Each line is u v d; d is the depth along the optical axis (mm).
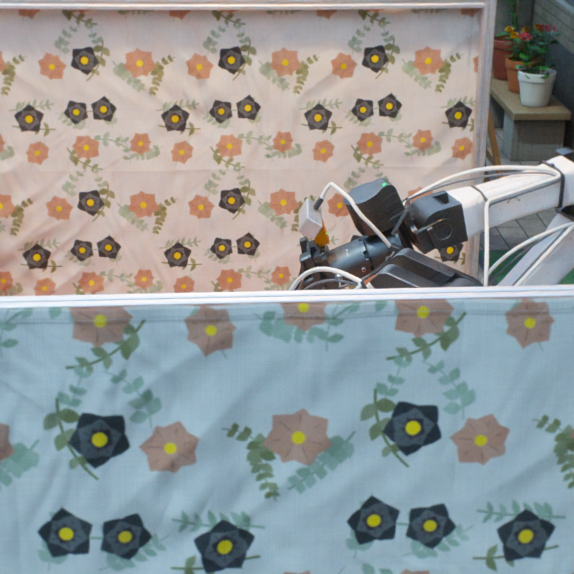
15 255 2492
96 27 2367
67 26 2364
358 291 1098
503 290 1107
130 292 2533
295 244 2530
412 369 1104
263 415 1105
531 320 1094
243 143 2461
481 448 1130
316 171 2485
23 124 2414
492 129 5642
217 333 1074
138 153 2445
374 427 1118
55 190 2462
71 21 2362
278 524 1138
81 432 1094
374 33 2415
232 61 2409
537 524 1161
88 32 2369
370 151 2489
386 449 1127
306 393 1099
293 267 2545
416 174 2507
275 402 1102
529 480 1145
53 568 1136
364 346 1091
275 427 1109
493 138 5655
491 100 7070
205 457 1109
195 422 1099
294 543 1144
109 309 1060
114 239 2497
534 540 1166
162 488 1120
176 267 2526
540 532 1164
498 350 1100
